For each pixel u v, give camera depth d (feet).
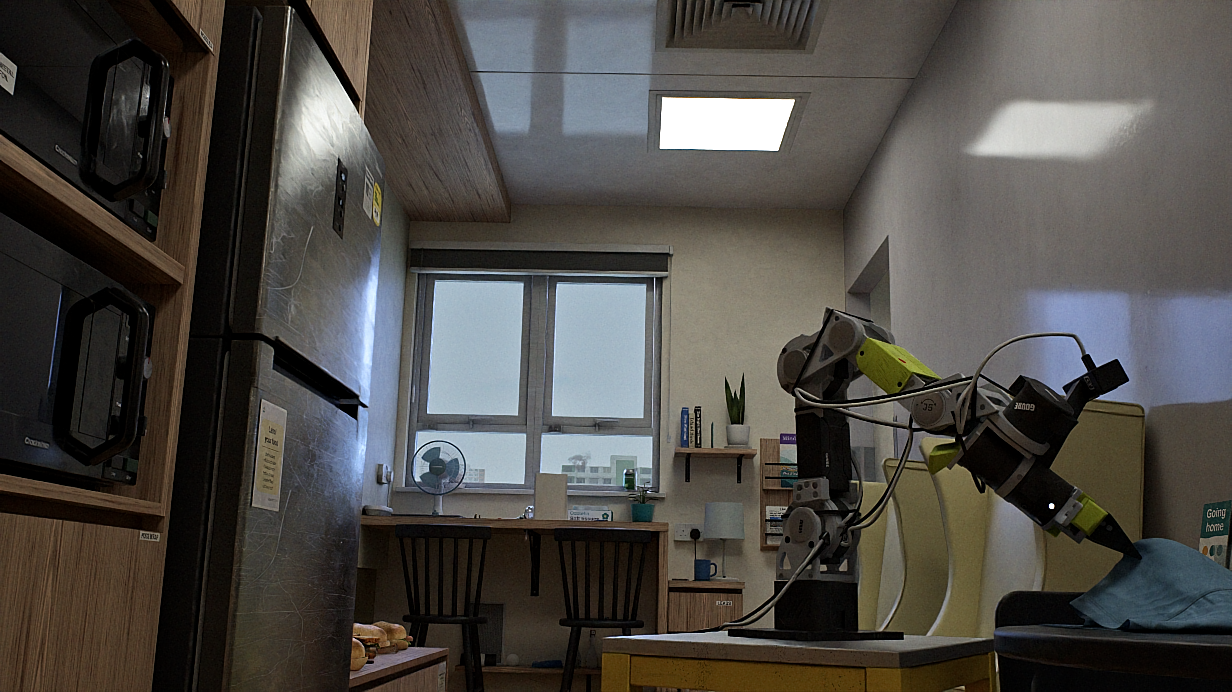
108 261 5.289
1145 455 7.643
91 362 4.786
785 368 4.524
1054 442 3.873
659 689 15.801
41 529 4.332
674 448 18.516
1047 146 9.614
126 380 4.835
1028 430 3.782
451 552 18.214
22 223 4.748
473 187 17.714
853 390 18.475
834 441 4.439
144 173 5.033
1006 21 10.767
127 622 5.087
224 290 6.031
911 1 12.518
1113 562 7.375
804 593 4.278
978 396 3.874
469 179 17.370
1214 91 6.806
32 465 4.365
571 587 18.066
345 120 7.483
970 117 11.899
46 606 4.379
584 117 15.817
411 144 16.044
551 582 18.087
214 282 6.039
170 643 5.640
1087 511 3.602
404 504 18.391
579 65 14.249
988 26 11.330
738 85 14.702
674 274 19.149
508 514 18.330
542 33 13.449
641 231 19.321
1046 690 4.817
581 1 12.694
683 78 14.540
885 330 4.462
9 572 4.114
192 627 5.660
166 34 5.756
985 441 3.861
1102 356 8.388
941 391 3.984
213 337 6.016
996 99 11.031
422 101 14.610
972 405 3.869
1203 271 6.901
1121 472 7.480
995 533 8.873
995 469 3.849
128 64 5.157
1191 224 7.063
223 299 6.020
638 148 16.879
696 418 18.065
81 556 4.651
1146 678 4.890
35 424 4.347
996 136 11.010
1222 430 6.638
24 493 4.212
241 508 5.781
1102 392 3.734
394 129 15.529
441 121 15.225
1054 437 3.875
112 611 4.938
